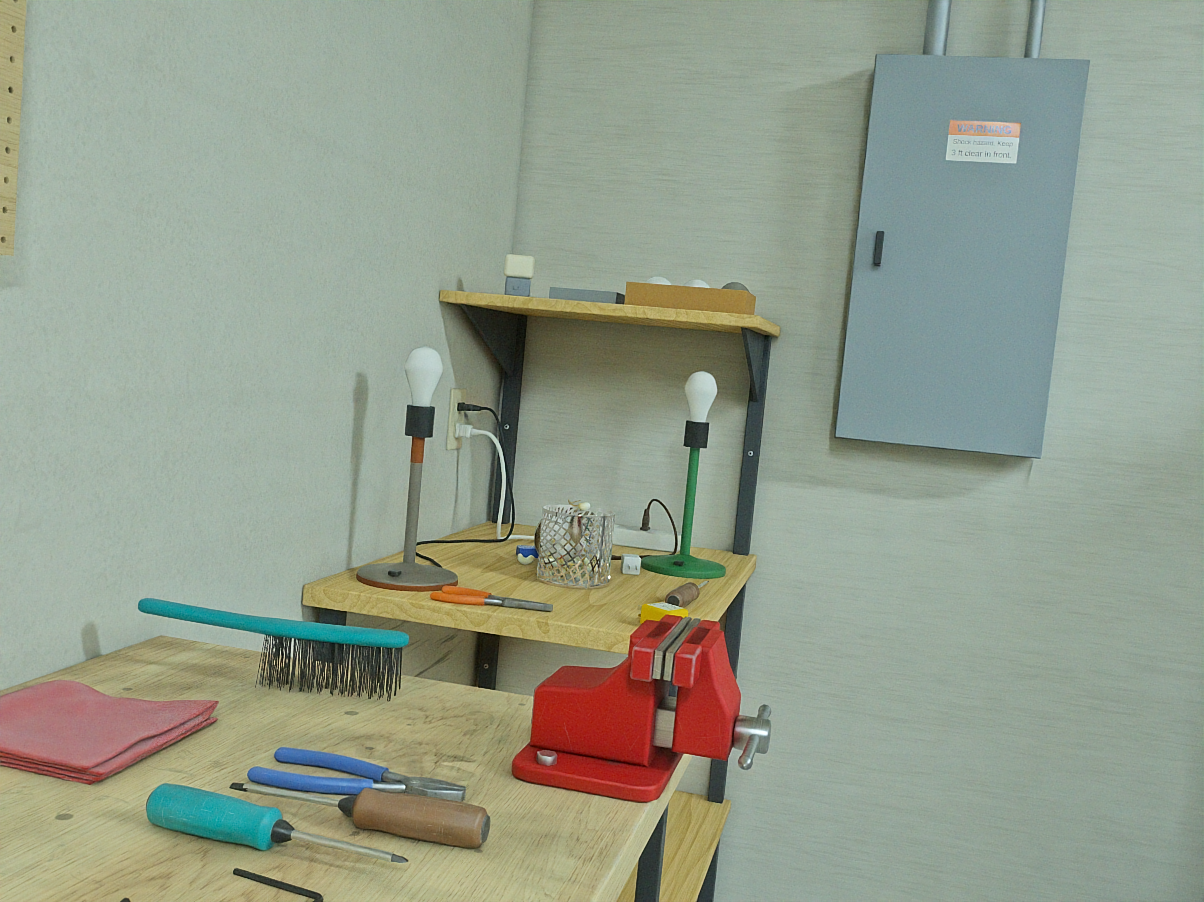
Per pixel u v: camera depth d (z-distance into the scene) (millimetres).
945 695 2220
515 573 1871
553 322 2366
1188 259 2076
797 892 2310
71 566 1168
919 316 2099
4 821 809
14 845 774
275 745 1004
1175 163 2073
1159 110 2074
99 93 1133
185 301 1306
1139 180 2088
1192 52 2056
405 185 1841
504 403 2367
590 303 1955
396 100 1776
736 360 2281
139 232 1215
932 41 2099
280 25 1436
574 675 1044
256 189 1423
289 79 1470
